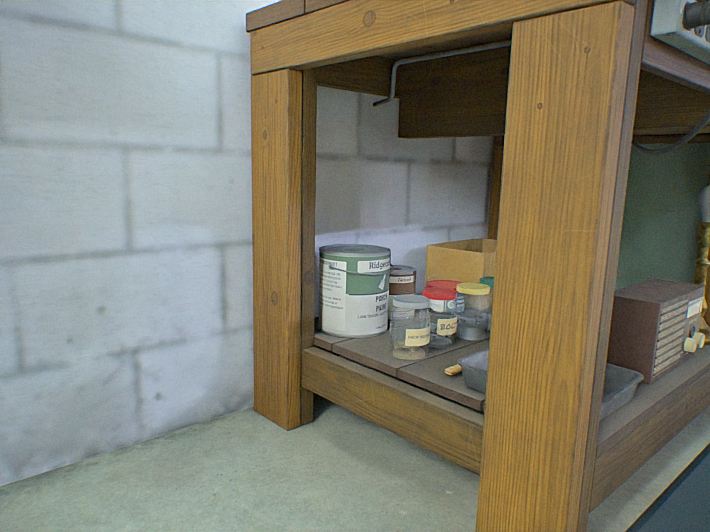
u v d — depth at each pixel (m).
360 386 1.063
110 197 1.031
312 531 0.877
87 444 1.072
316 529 0.882
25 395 0.983
